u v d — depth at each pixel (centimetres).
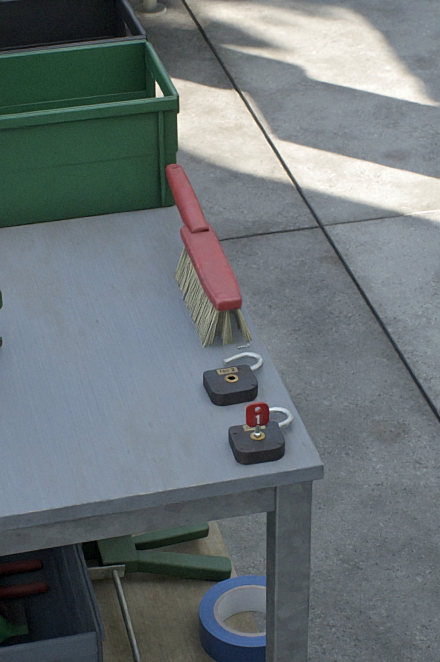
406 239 358.9
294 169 386.2
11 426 163.8
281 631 169.3
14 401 167.3
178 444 161.1
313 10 464.9
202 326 176.6
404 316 333.5
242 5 468.4
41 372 171.5
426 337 327.1
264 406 157.6
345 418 305.1
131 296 183.6
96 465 158.5
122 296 183.6
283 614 168.1
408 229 362.5
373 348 324.1
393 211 369.2
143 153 195.7
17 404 166.9
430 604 263.6
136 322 179.2
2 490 155.5
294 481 158.5
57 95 207.0
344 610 262.6
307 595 167.6
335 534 278.0
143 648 192.7
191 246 180.5
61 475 157.2
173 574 201.3
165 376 170.7
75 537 156.8
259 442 158.7
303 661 172.2
